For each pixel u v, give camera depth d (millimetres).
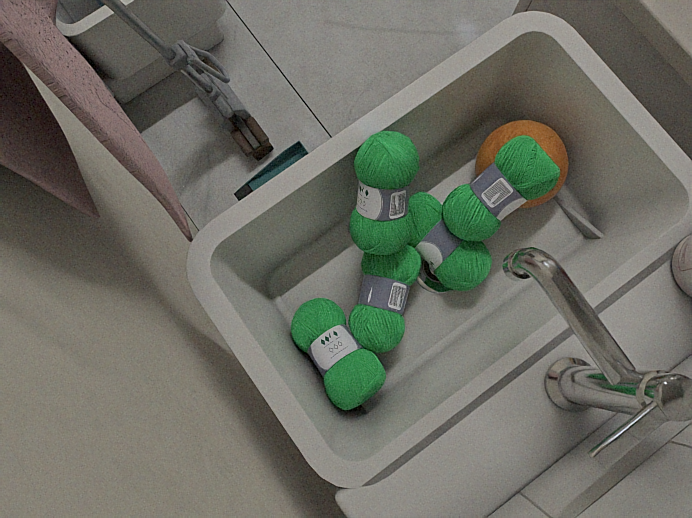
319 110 1424
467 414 491
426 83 550
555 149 594
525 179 532
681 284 500
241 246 554
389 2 1479
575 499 400
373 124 542
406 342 632
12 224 343
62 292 345
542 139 593
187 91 1437
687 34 524
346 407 559
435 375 566
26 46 262
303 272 648
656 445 393
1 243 311
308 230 618
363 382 544
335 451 491
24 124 378
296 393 506
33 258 338
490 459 484
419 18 1469
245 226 528
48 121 456
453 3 1477
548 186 539
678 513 310
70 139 673
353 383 544
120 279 479
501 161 546
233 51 1457
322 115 1421
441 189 665
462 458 484
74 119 790
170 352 473
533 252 389
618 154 572
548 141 594
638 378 356
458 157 672
